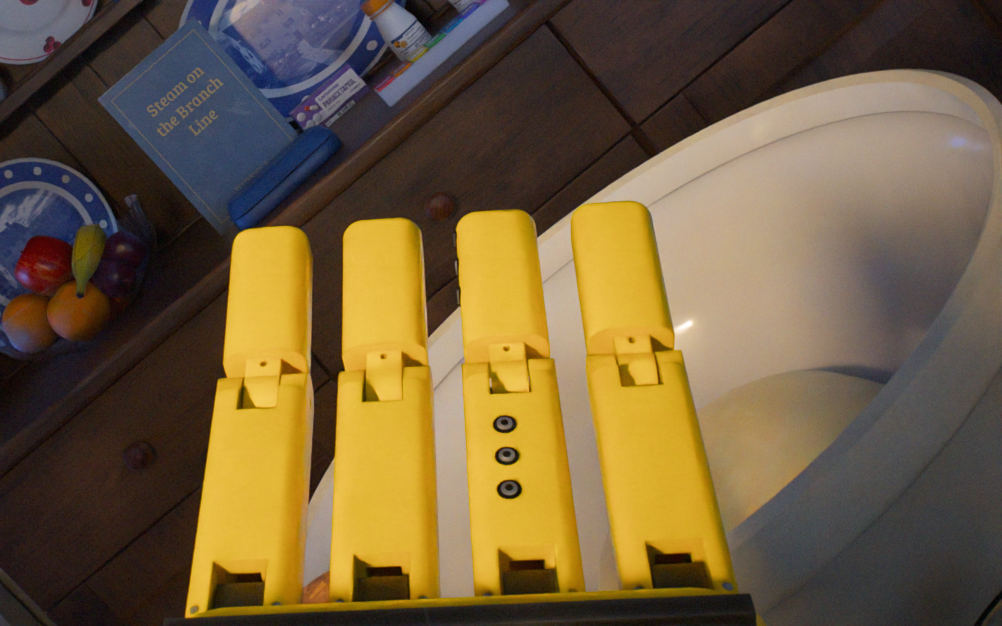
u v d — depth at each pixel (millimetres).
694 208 604
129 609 1751
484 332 239
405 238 256
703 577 197
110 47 2061
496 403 226
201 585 205
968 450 372
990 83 1677
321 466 1737
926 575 373
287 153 1709
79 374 1717
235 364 245
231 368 246
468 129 1666
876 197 545
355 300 247
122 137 2083
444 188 1677
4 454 1691
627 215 252
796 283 586
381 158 1650
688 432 216
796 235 581
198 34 1787
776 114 569
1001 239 380
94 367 1686
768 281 594
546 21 1668
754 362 594
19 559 1736
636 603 178
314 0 2039
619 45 1655
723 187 594
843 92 538
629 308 238
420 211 1680
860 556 363
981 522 378
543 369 233
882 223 549
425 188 1676
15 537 1731
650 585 195
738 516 467
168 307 1672
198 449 1720
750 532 351
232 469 222
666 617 175
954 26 1666
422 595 199
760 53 1662
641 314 237
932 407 358
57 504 1726
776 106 567
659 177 611
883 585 369
